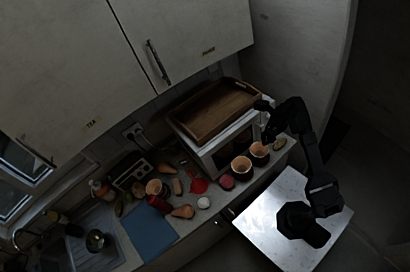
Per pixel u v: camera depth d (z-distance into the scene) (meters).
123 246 0.723
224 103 0.823
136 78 0.497
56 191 0.796
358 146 1.624
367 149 1.563
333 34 0.499
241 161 0.830
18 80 0.270
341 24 0.445
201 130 0.744
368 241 1.010
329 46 0.548
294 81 0.836
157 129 1.028
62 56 0.325
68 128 0.435
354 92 1.701
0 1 0.144
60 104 0.385
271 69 0.919
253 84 1.155
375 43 1.131
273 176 1.065
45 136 0.393
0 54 0.205
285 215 0.739
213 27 0.544
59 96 0.372
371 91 1.485
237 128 0.719
